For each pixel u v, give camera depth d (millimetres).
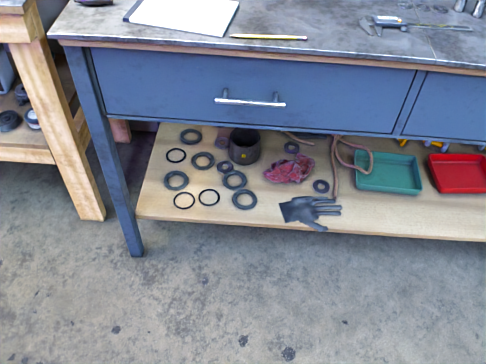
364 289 1467
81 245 1528
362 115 970
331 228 1360
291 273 1494
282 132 1637
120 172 1187
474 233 1371
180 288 1439
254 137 1533
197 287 1444
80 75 913
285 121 996
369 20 884
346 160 1557
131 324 1352
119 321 1356
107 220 1603
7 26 936
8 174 1724
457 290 1477
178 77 916
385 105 944
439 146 1592
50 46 1591
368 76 888
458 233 1369
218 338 1336
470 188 1443
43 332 1316
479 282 1499
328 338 1351
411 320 1400
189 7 867
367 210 1413
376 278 1496
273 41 814
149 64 895
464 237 1360
